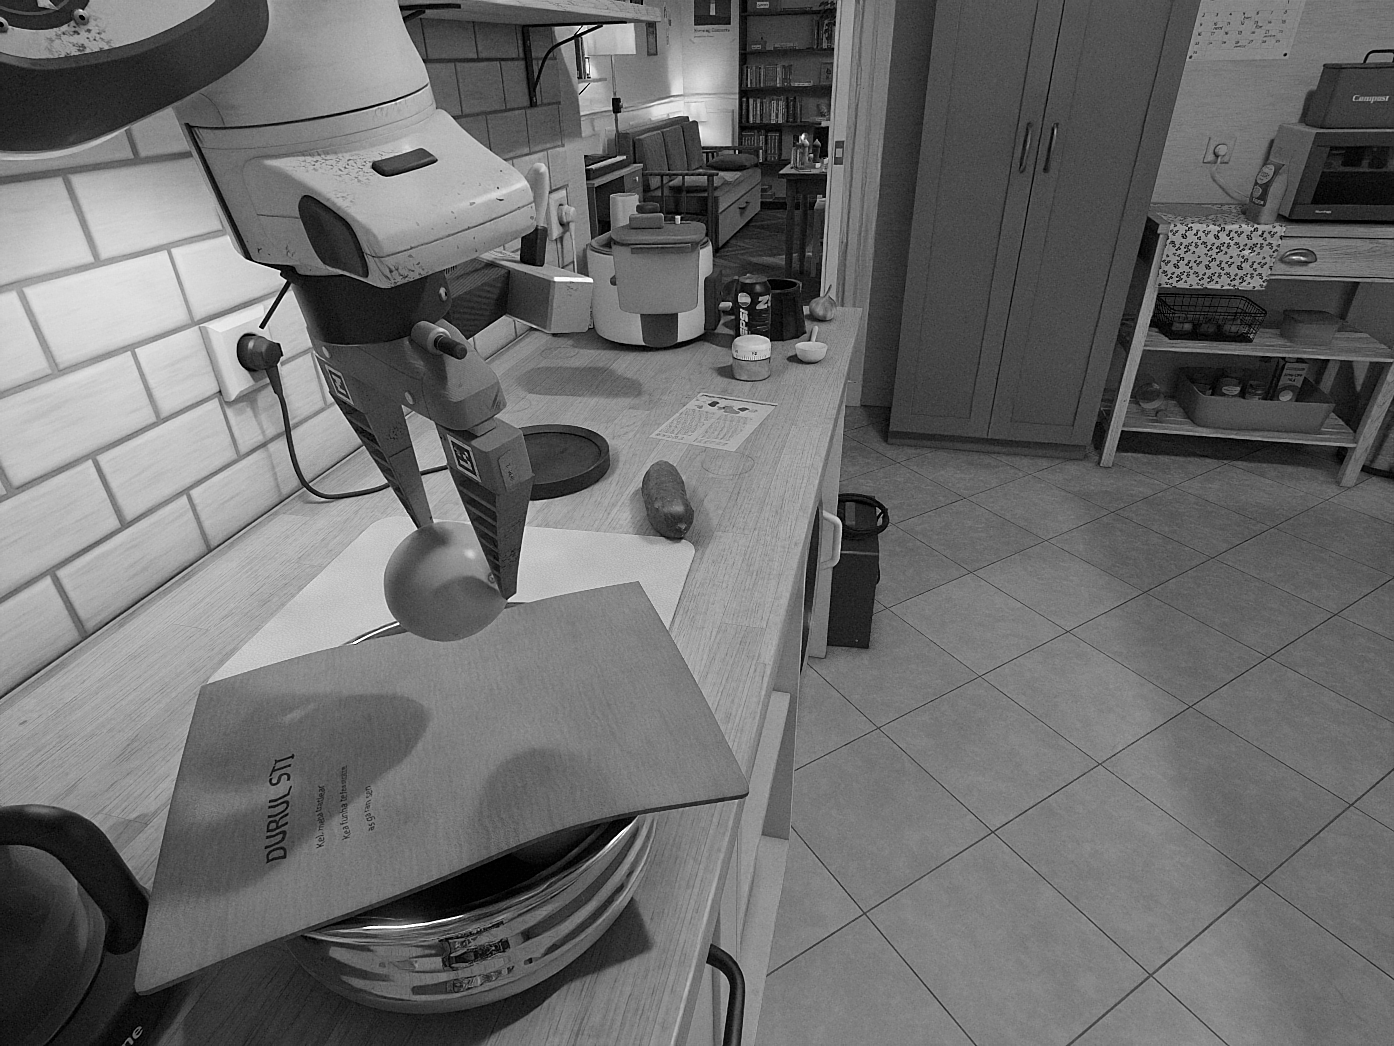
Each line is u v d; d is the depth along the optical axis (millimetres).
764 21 7468
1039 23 2333
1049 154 2487
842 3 2309
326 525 901
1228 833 1562
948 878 1492
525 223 279
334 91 258
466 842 389
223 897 375
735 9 7510
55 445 682
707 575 795
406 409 1172
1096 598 2238
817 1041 1251
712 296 1395
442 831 396
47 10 188
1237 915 1415
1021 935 1393
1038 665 2001
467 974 399
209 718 482
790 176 4669
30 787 579
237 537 883
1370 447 2812
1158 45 2295
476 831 393
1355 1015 1265
